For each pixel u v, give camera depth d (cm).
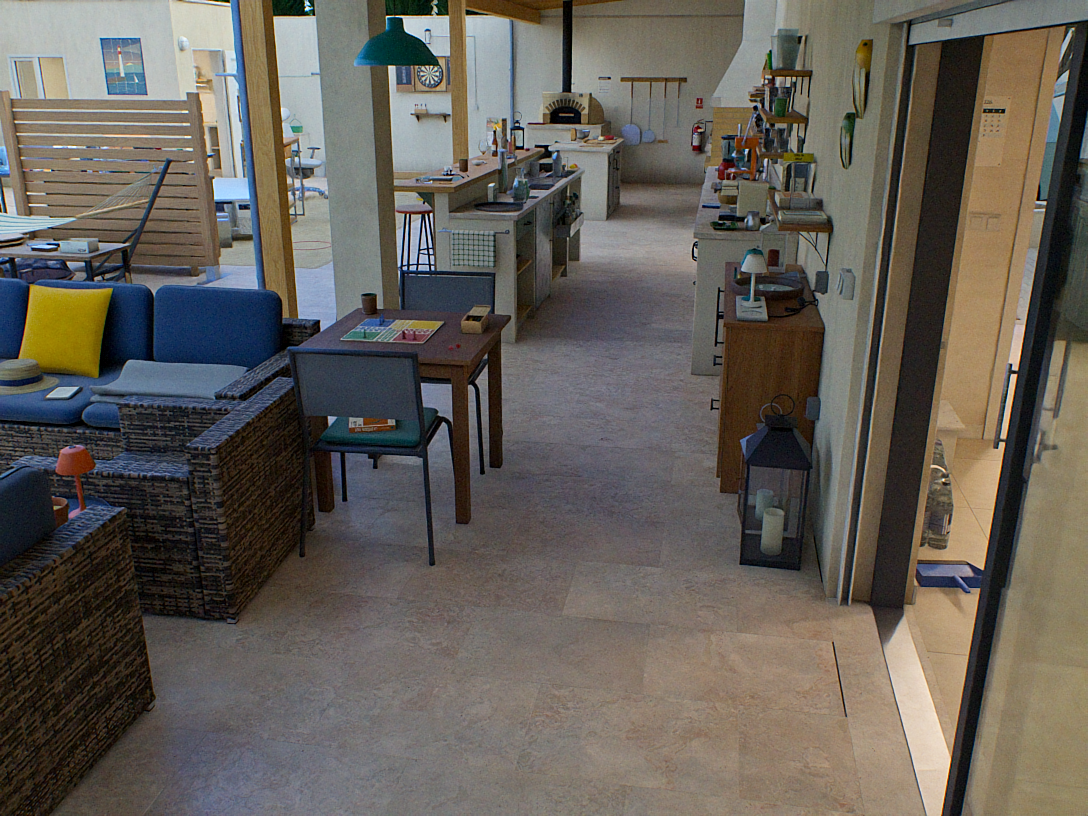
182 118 834.6
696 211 1307.9
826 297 409.1
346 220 558.1
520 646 321.9
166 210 865.1
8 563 239.1
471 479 452.6
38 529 250.6
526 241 724.1
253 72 571.0
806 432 422.9
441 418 400.6
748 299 440.8
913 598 347.1
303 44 1652.6
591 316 751.1
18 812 249.3
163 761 267.8
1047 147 1225.7
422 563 375.5
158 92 1439.9
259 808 251.0
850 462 334.8
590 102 1500.4
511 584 360.5
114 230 883.1
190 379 437.2
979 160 461.1
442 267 666.9
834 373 366.9
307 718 285.8
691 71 1557.9
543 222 756.7
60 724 247.2
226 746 273.9
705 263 584.8
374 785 259.2
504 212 653.4
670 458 477.9
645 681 303.8
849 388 326.5
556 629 331.7
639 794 256.4
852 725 283.8
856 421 329.7
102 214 802.8
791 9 784.2
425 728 281.7
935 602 349.6
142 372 441.5
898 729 282.2
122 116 843.6
